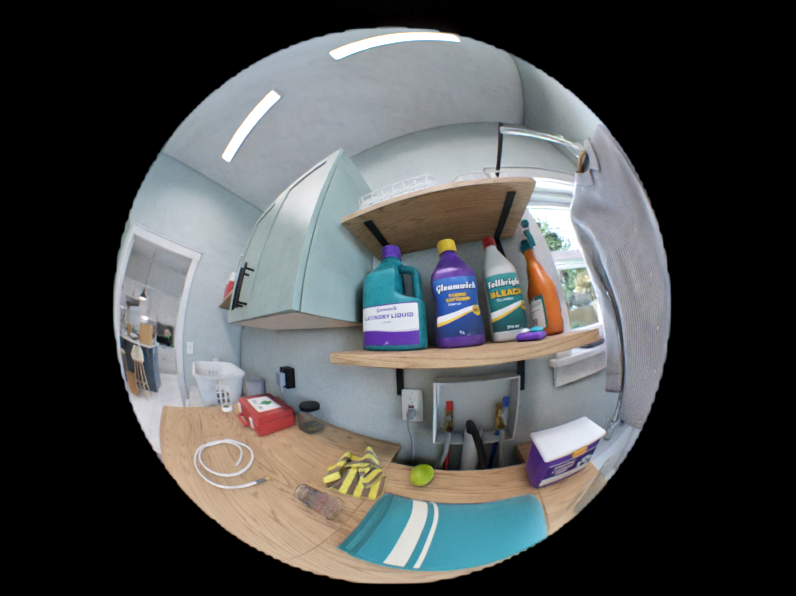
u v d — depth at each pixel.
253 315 0.326
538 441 0.149
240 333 1.128
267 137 0.518
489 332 0.383
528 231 0.238
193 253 0.603
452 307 0.300
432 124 0.675
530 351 0.155
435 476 0.229
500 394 0.324
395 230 0.408
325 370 0.577
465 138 0.562
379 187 0.697
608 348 0.131
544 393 0.267
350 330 0.565
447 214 0.339
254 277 0.386
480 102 0.351
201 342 0.690
